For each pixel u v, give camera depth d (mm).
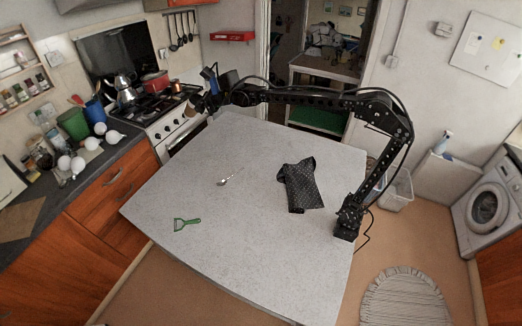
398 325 929
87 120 1050
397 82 1288
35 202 583
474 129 1144
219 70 1959
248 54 1705
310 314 523
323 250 691
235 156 1066
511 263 731
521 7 548
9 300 404
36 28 578
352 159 1063
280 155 1077
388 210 1637
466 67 932
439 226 1462
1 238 436
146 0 1049
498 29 682
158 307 1041
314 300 557
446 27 847
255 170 993
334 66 1880
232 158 1055
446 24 836
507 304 645
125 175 948
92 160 796
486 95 955
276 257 675
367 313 1025
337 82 3929
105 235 882
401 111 407
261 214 810
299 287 592
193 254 670
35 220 522
